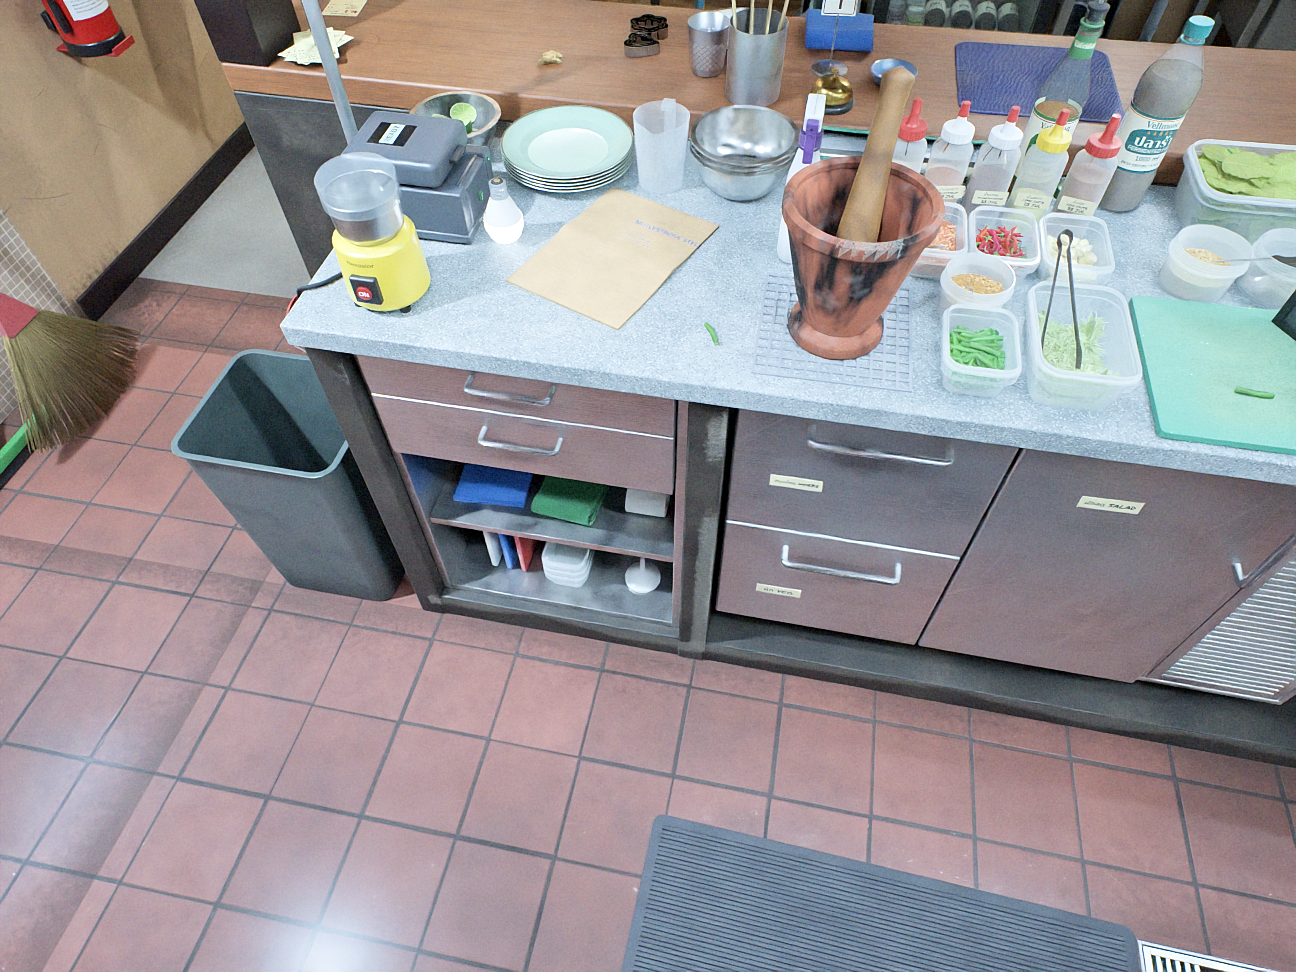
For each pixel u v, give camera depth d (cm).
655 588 188.4
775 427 127.3
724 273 130.2
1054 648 160.0
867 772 172.9
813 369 116.9
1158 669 161.2
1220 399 111.3
